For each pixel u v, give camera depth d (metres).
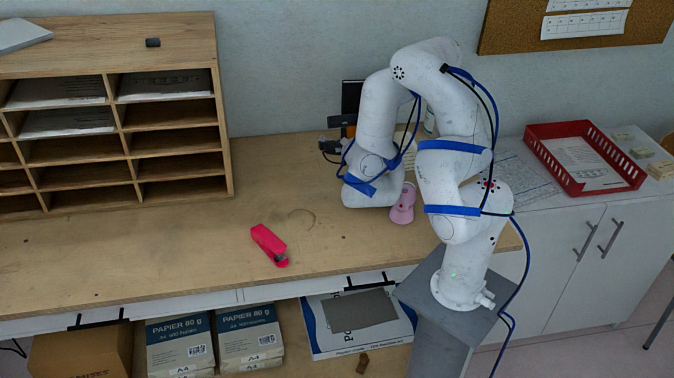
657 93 1.947
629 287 1.998
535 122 1.918
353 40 1.554
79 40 1.230
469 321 1.116
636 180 1.703
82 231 1.333
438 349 1.232
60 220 1.361
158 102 1.345
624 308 2.100
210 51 1.211
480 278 1.098
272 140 1.675
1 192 1.294
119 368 1.669
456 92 0.922
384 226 1.384
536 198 1.645
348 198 1.194
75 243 1.300
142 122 1.271
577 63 1.780
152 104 1.336
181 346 1.738
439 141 0.910
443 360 1.254
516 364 2.094
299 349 1.862
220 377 1.769
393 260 1.292
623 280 1.955
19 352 2.053
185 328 1.792
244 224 1.372
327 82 1.630
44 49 1.187
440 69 0.901
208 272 1.242
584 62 1.783
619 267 1.890
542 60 1.742
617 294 2.015
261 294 1.318
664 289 2.424
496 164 1.777
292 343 1.880
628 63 1.825
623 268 1.900
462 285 1.103
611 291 1.991
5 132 1.218
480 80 1.744
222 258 1.277
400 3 1.508
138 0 1.358
